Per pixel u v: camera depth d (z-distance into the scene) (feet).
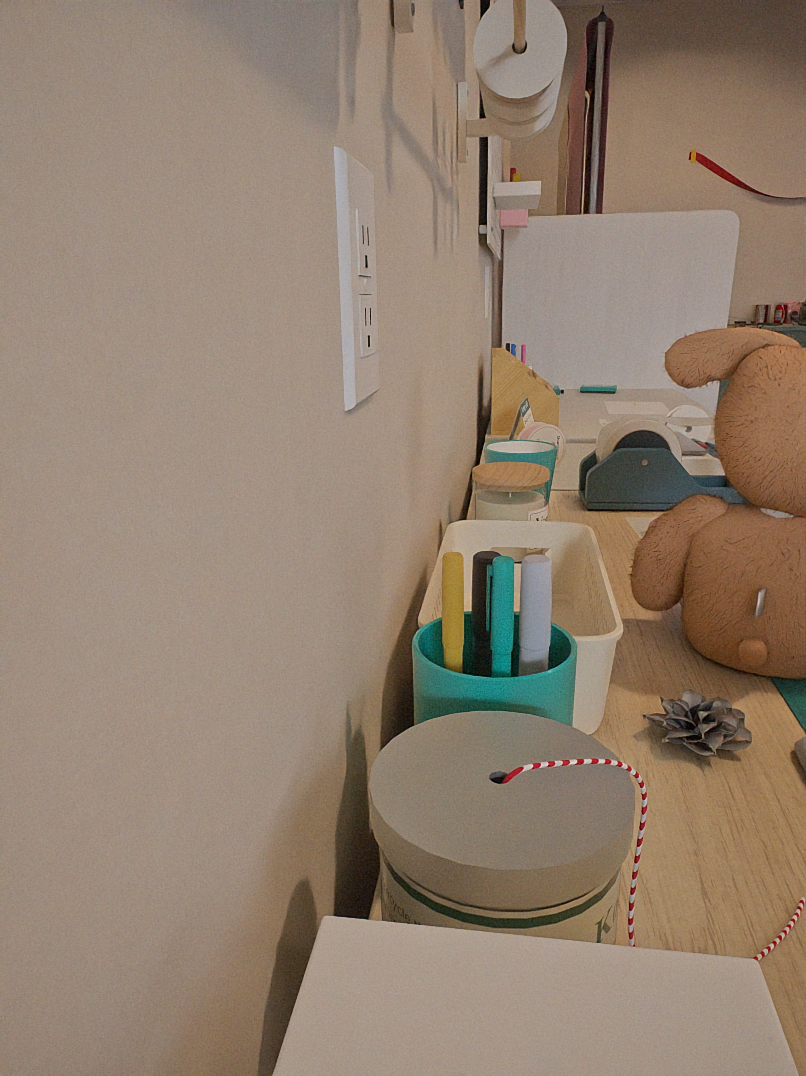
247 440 0.772
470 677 1.176
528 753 0.986
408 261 1.837
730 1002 0.555
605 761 0.938
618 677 1.883
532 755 0.982
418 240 2.005
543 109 2.484
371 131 1.356
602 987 0.569
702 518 1.903
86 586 0.488
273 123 0.827
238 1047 0.790
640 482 3.257
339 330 1.153
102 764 0.512
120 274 0.519
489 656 1.353
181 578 0.627
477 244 4.646
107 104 0.498
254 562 0.802
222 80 0.686
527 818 0.864
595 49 8.426
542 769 0.953
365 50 1.289
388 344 1.586
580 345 7.146
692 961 0.589
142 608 0.562
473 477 2.665
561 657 1.342
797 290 14.695
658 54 13.910
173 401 0.604
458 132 3.033
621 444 3.276
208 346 0.669
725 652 1.888
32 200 0.424
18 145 0.412
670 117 14.171
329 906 1.182
